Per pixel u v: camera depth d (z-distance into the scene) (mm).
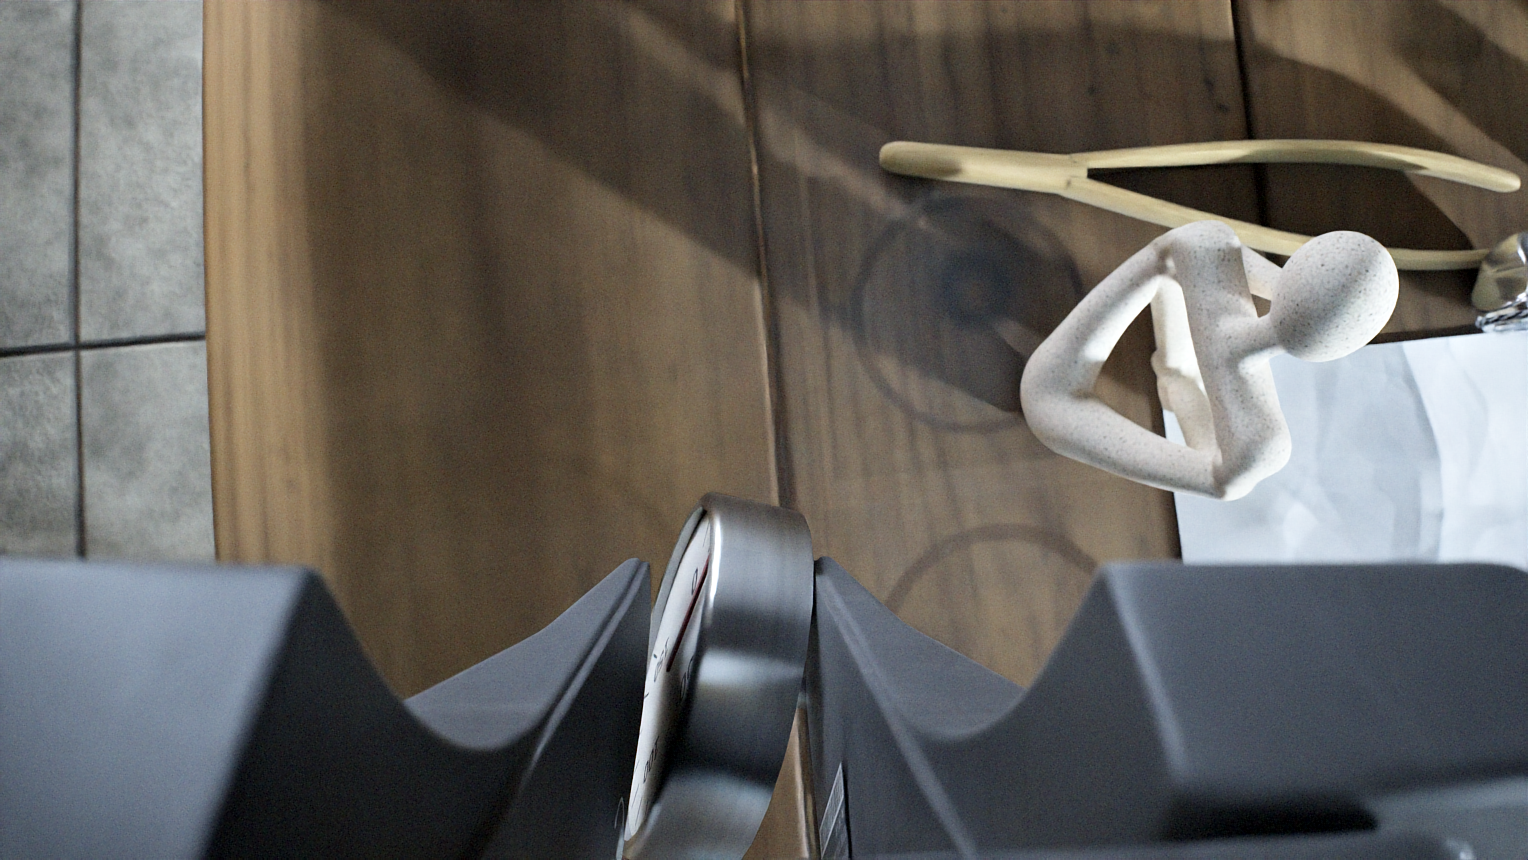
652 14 320
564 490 301
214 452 291
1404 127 345
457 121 309
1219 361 223
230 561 288
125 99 1006
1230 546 321
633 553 301
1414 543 328
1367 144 330
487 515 297
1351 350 205
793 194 318
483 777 69
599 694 108
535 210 309
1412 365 335
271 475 292
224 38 305
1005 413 318
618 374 306
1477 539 330
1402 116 346
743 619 134
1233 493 266
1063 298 325
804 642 136
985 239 324
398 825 53
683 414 307
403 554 293
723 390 309
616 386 305
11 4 1002
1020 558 314
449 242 305
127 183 997
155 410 975
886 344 316
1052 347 297
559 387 303
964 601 310
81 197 990
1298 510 324
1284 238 323
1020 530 314
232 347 295
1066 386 297
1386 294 197
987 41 332
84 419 966
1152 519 320
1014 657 309
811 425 311
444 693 92
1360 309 197
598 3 318
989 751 64
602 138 314
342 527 293
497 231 307
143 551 959
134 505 962
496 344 303
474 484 298
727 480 306
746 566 139
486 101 311
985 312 322
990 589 311
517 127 311
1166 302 290
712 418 307
